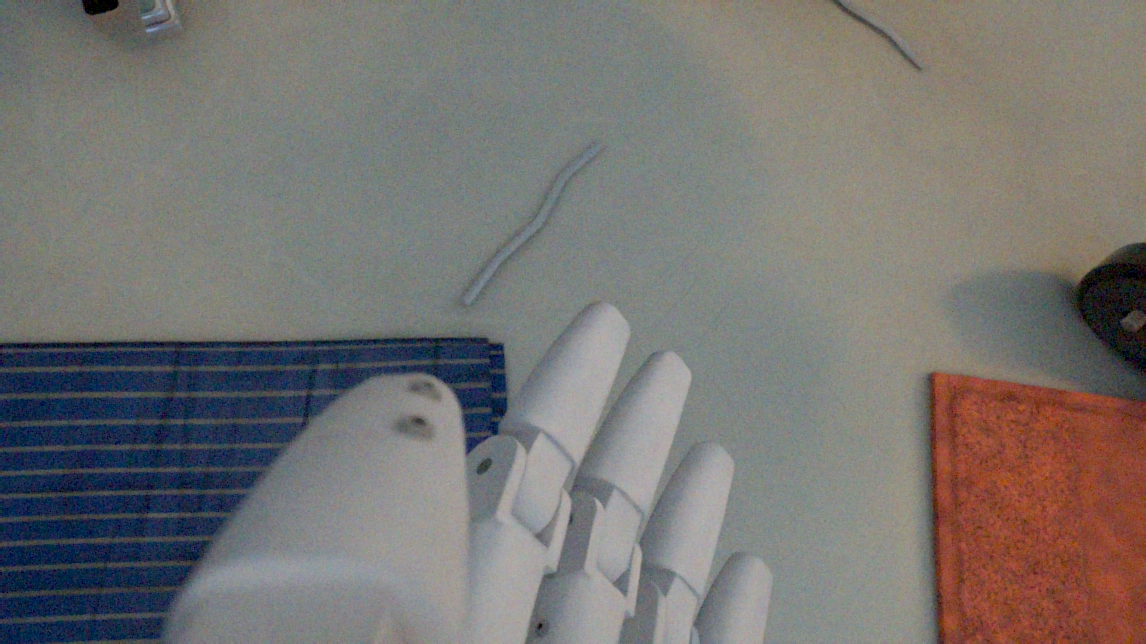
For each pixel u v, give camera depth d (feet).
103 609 0.846
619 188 1.064
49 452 0.893
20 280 0.974
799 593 0.912
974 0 1.201
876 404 0.990
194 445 0.905
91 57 1.078
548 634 0.334
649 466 0.409
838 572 0.922
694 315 1.013
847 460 0.965
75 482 0.885
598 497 0.394
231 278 0.991
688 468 0.457
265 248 1.006
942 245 1.066
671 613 0.399
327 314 0.983
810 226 1.063
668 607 0.400
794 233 1.059
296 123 1.065
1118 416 0.988
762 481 0.950
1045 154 1.122
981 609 0.906
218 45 1.096
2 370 0.923
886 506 0.950
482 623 0.282
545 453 0.353
